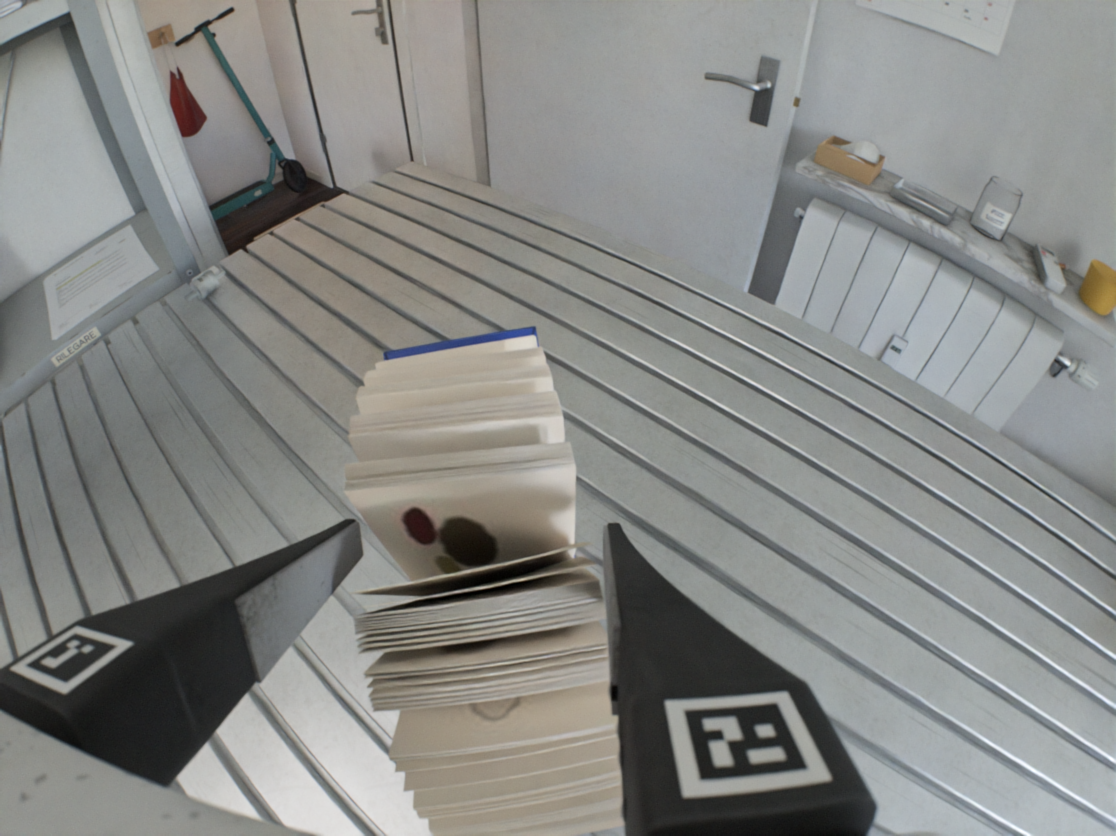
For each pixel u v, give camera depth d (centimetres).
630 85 110.5
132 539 38.5
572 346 53.1
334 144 251.9
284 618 10.4
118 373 52.4
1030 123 65.4
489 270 61.9
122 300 65.7
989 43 61.5
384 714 31.0
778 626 34.5
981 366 92.1
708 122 104.6
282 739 29.3
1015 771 25.7
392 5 157.3
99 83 45.6
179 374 51.8
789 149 107.4
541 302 57.7
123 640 6.5
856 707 30.1
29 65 53.8
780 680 6.1
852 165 86.7
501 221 69.6
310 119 250.1
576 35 109.5
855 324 111.1
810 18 75.7
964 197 84.4
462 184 77.7
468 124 176.1
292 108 259.0
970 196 83.3
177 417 47.7
